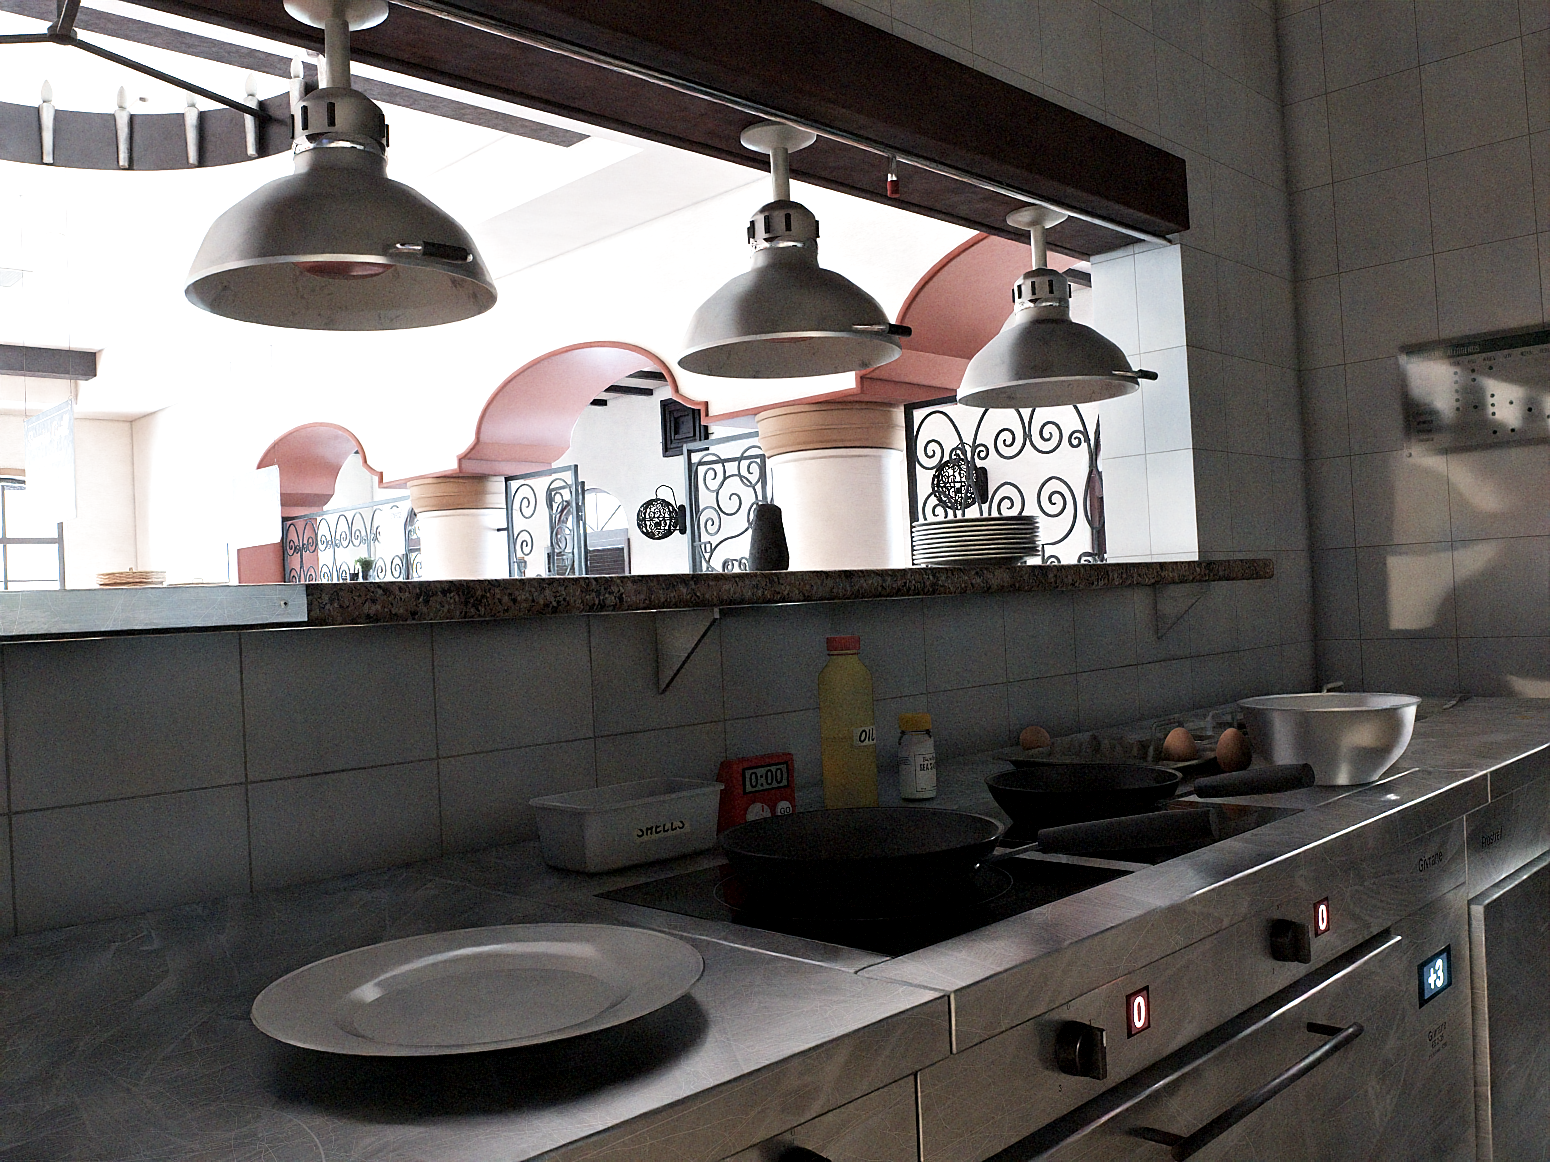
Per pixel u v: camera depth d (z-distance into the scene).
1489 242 2.606
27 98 6.837
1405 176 2.719
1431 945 1.465
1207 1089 1.055
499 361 9.463
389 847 1.296
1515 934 1.638
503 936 0.911
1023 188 2.178
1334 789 1.470
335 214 1.259
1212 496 2.565
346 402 11.138
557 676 1.449
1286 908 1.199
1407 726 1.469
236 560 12.771
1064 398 2.487
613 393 13.071
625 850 1.218
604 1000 0.791
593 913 1.054
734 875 1.174
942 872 1.019
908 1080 0.810
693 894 1.104
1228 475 2.618
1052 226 2.439
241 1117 0.640
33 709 1.072
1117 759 1.675
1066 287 2.321
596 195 7.663
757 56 1.682
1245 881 1.078
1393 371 2.749
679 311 8.050
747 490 11.999
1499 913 1.595
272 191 1.286
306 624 1.116
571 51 1.521
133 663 1.131
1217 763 1.701
